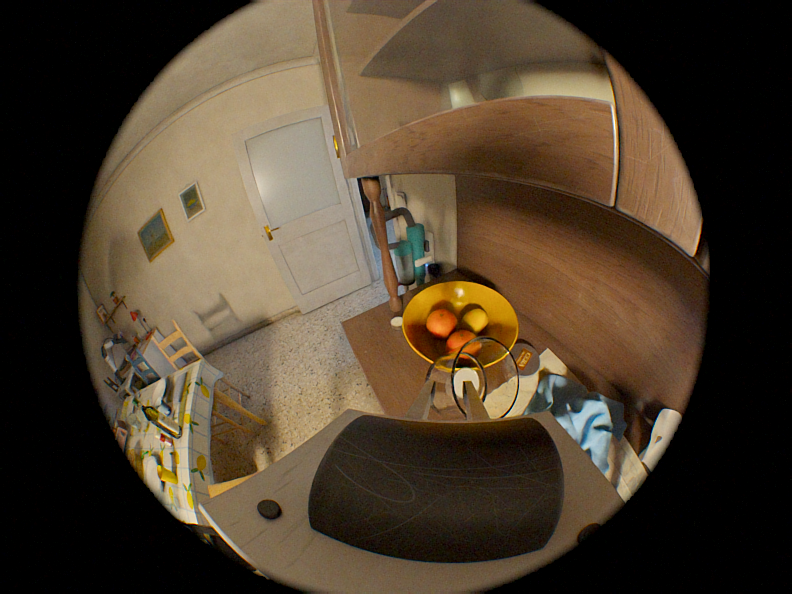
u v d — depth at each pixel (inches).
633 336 6.29
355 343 19.90
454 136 3.93
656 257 3.68
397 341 19.32
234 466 25.08
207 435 15.36
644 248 4.60
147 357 29.18
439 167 5.08
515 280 18.28
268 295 72.40
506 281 19.59
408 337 14.86
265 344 67.31
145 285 33.48
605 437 4.72
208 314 59.16
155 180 22.55
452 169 4.67
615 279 7.68
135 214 20.37
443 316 16.60
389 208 204.44
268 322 77.20
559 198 10.26
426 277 39.86
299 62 29.71
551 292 14.32
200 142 29.19
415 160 5.87
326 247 72.02
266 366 57.90
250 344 68.01
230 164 41.20
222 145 35.53
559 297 13.56
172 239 37.68
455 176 19.65
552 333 15.28
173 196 31.75
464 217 21.67
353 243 76.48
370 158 8.77
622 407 5.58
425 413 4.51
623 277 6.92
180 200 34.26
